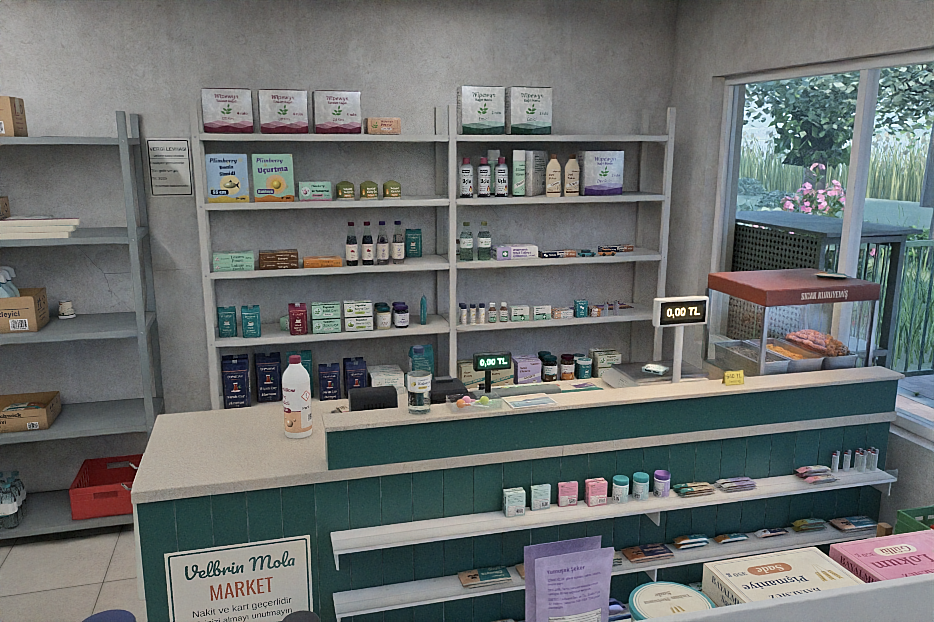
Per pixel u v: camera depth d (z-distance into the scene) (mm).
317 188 3685
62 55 3563
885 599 793
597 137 3976
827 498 2781
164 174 3772
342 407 2724
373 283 4161
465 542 2439
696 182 4179
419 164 4089
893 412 2760
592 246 4448
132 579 3339
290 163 3630
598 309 4210
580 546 1021
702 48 4058
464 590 2367
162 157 3753
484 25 4024
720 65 3912
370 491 2319
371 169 4030
